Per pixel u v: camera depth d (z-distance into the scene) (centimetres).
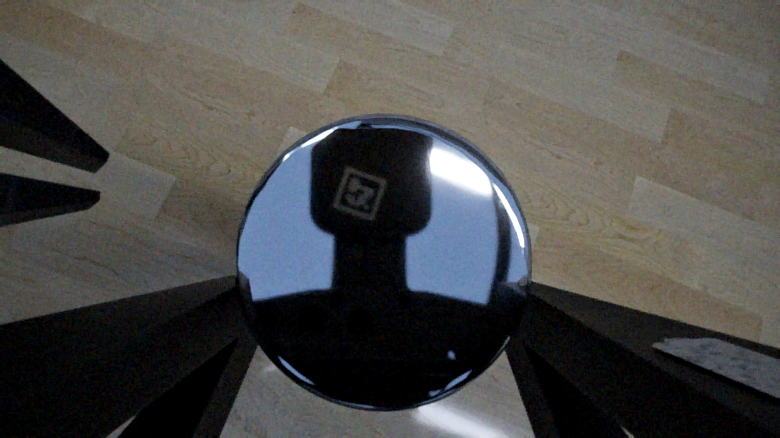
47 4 37.2
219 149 35.0
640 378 5.5
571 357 7.2
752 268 34.9
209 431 8.1
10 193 6.8
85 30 36.8
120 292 32.2
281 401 31.0
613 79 38.2
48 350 5.2
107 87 35.7
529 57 38.3
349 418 31.0
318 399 31.2
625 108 37.6
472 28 38.7
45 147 7.9
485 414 31.5
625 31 39.4
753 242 35.4
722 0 40.7
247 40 37.3
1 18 36.7
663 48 39.2
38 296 31.8
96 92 35.6
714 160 36.9
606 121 37.2
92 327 6.1
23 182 7.0
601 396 6.4
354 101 36.5
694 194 36.1
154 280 32.5
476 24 38.8
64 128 7.5
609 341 6.2
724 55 39.3
